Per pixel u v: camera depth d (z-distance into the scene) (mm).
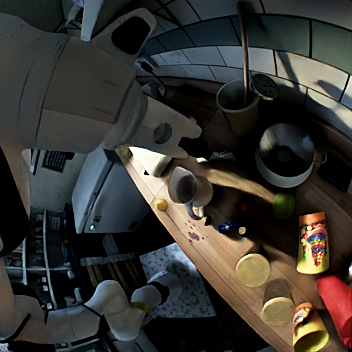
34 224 1284
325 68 97
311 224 185
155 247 1588
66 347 345
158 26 259
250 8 98
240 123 303
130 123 100
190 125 141
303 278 188
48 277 799
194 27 213
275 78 219
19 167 62
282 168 261
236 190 367
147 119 101
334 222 179
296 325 110
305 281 181
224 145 421
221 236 359
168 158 505
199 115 511
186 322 1048
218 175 412
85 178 1249
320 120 196
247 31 151
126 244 1876
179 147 157
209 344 790
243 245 315
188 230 427
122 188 1250
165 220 491
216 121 458
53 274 938
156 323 1110
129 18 51
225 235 353
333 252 158
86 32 118
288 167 255
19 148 51
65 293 917
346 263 121
